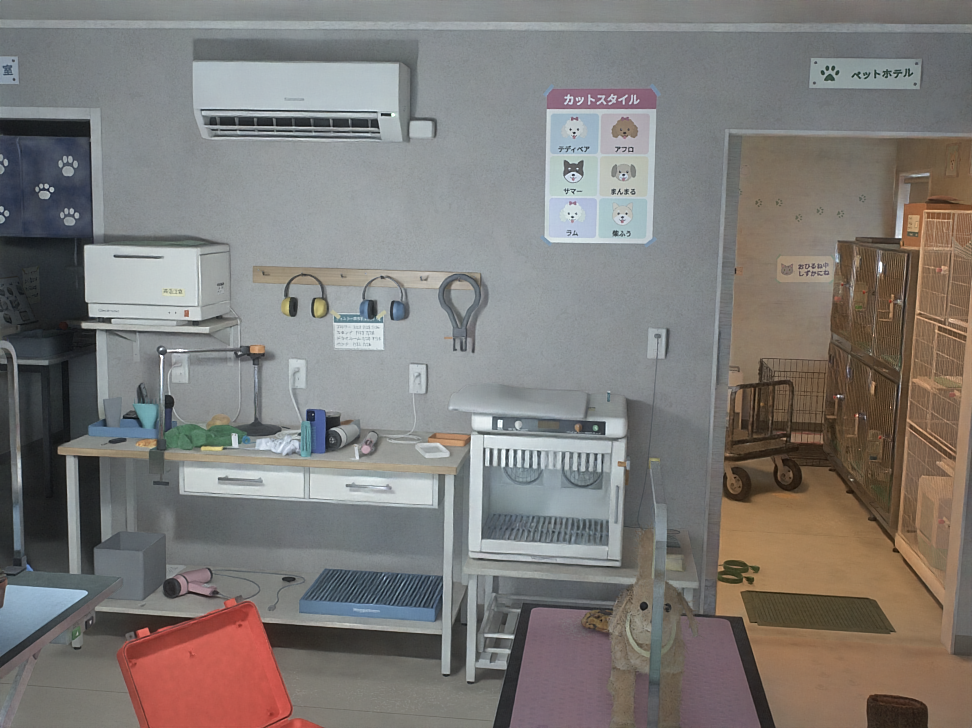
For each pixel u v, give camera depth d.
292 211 4.541
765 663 4.335
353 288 4.556
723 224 4.337
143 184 4.600
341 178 4.498
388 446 4.303
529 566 4.016
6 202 4.747
